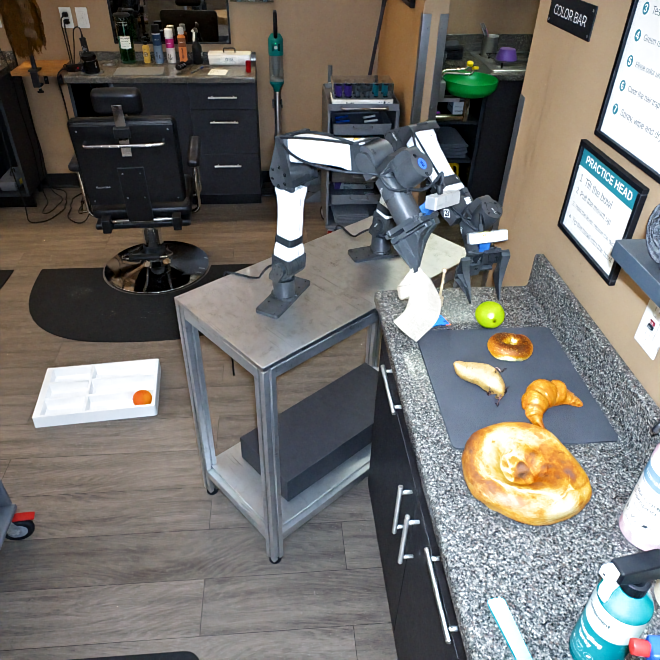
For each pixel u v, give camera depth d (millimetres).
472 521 1011
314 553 1955
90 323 2934
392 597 1644
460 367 1274
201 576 1882
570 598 904
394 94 3415
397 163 1186
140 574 1883
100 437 2343
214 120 3662
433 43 2791
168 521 2041
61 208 3968
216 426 2403
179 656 1680
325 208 3479
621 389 1183
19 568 1891
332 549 1968
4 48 3688
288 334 1521
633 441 1148
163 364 2705
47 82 3820
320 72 3925
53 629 1739
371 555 1953
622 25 1178
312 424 2077
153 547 1960
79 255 3476
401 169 1176
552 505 991
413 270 1264
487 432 1116
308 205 4082
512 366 1336
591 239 1309
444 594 1091
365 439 2106
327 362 2740
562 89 1431
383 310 1510
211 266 3395
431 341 1404
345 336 1594
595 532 999
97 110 2535
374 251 1839
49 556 1927
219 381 2621
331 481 2006
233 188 3935
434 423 1195
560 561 954
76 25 3646
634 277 779
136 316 2990
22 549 1945
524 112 1652
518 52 3884
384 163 1192
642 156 1117
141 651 1695
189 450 2298
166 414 2451
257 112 3795
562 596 907
